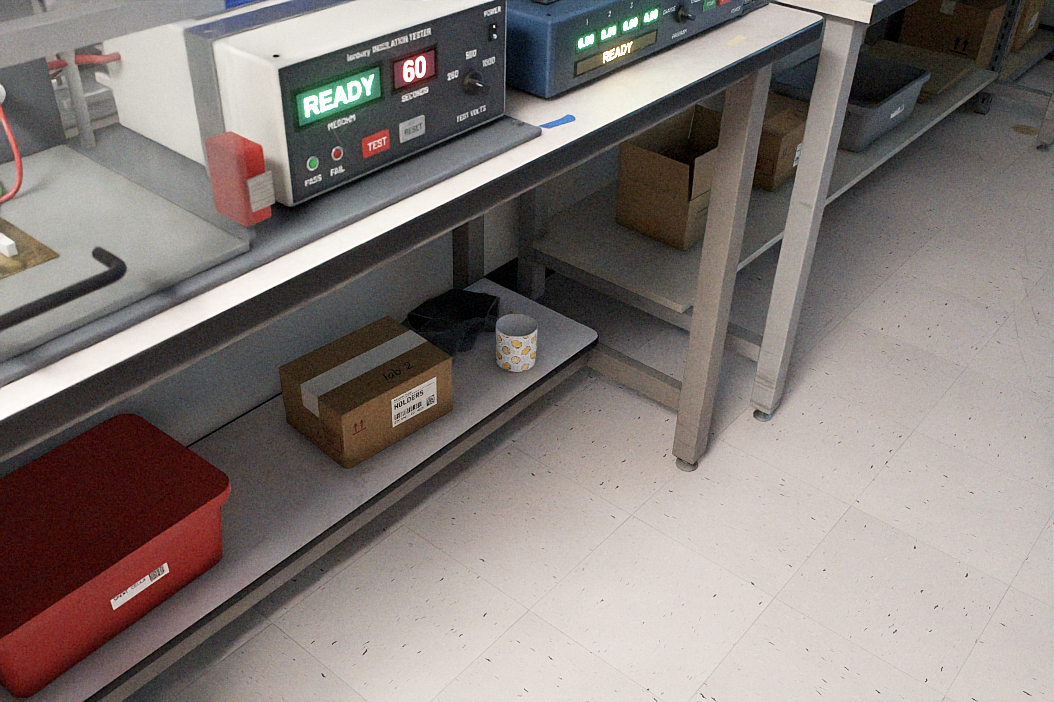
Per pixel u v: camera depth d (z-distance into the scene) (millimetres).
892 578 1817
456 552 1838
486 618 1718
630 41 1294
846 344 2414
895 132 2952
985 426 2176
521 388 1910
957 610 1761
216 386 1896
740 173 1637
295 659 1639
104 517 1395
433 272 2268
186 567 1474
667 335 2423
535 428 2128
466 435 1808
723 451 2085
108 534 1371
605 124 1175
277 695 1583
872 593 1787
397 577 1786
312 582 1771
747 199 1697
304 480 1690
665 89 1269
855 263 2727
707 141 2512
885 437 2137
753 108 1576
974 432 2159
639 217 2394
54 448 1671
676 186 2274
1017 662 1675
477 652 1660
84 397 762
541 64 1190
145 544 1360
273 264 899
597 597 1762
